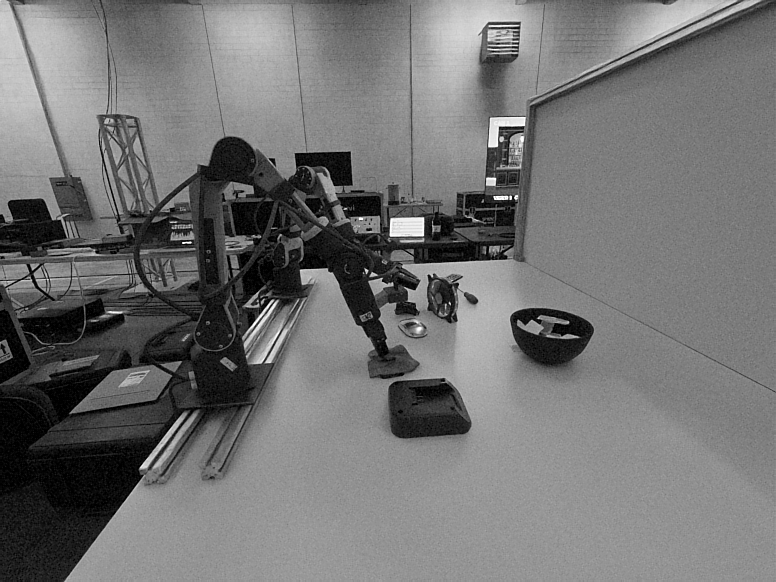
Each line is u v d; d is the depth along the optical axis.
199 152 6.598
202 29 5.985
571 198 1.169
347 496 0.428
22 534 1.231
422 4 6.113
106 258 2.591
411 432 0.515
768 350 0.607
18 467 1.398
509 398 0.606
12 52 5.885
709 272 0.706
